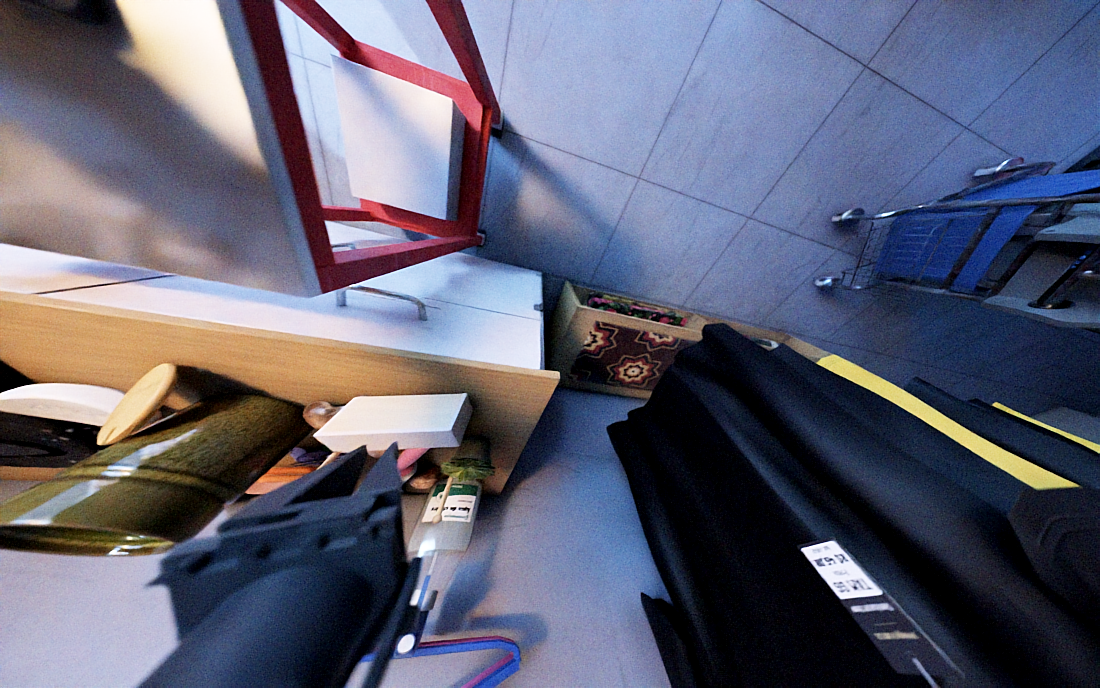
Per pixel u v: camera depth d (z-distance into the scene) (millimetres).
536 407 330
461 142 563
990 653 159
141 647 280
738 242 971
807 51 649
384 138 498
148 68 128
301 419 290
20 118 136
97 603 298
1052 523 143
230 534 106
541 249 941
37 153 146
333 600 102
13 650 261
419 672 311
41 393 233
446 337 313
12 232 170
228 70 130
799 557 245
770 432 339
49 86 129
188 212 169
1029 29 648
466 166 607
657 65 649
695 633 325
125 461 191
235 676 74
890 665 181
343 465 169
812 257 1032
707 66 655
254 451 243
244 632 84
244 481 235
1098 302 560
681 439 449
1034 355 1566
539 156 757
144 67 127
